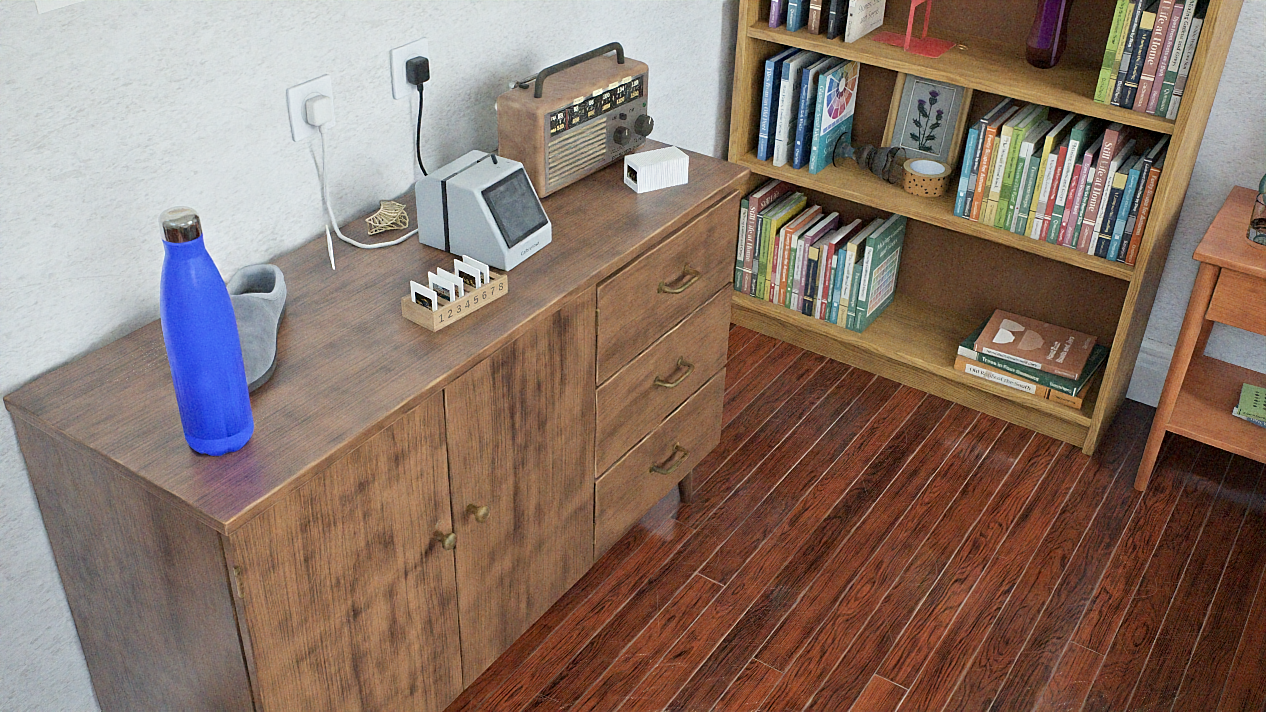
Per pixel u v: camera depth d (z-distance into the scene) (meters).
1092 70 2.644
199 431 1.433
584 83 2.069
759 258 3.131
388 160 2.054
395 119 2.036
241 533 1.402
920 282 3.189
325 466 1.476
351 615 1.635
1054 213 2.637
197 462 1.451
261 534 1.431
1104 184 2.551
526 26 2.251
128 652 1.706
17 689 1.757
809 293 3.091
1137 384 2.984
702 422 2.422
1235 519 2.635
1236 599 2.427
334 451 1.482
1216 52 2.392
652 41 2.636
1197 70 2.319
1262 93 2.564
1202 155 2.686
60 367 1.642
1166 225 2.605
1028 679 2.235
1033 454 2.809
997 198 2.698
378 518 1.615
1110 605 2.403
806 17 2.833
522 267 1.875
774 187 3.112
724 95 2.996
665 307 2.122
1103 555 2.525
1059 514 2.632
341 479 1.523
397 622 1.734
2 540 1.654
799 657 2.264
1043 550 2.533
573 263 1.890
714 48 2.877
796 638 2.304
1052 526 2.598
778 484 2.690
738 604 2.375
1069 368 2.819
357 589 1.627
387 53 1.970
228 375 1.408
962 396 2.956
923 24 2.878
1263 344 2.793
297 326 1.713
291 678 1.569
